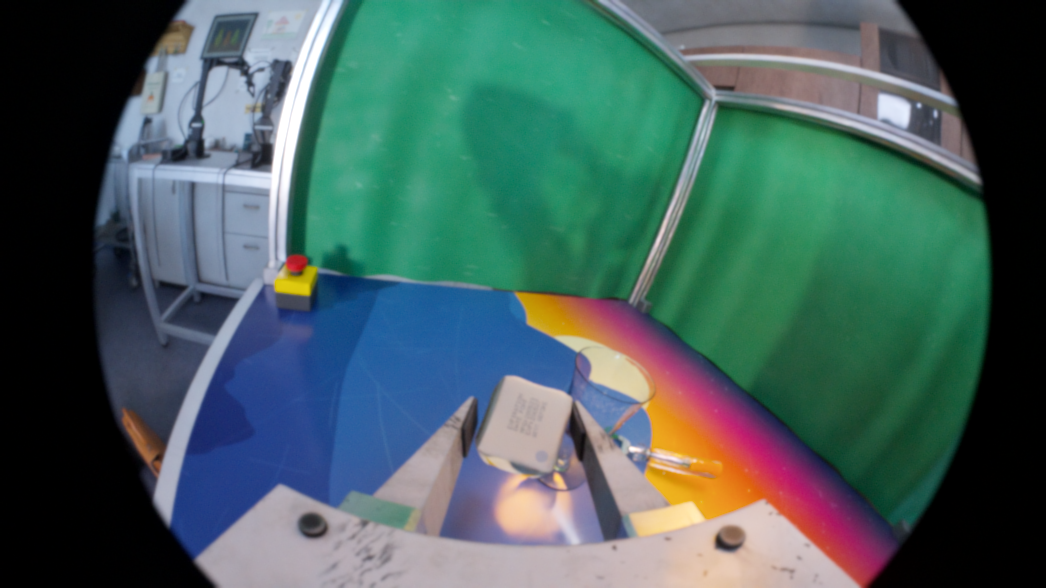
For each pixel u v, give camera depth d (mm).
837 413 391
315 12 908
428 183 558
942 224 184
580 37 532
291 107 319
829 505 247
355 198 490
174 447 86
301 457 191
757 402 583
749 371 629
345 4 282
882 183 331
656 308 926
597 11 507
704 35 1359
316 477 183
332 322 399
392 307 507
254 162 650
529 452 112
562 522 240
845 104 524
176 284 830
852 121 355
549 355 544
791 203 571
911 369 244
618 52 580
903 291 289
